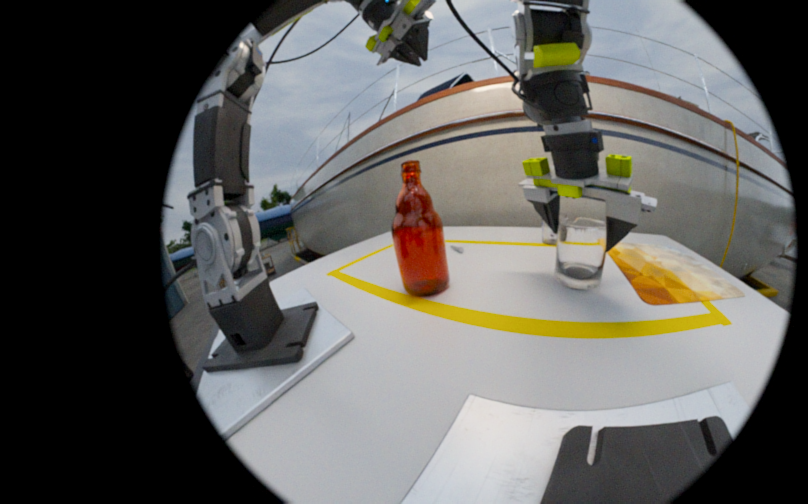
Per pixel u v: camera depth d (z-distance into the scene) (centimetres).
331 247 177.5
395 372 12.4
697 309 10.2
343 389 9.0
